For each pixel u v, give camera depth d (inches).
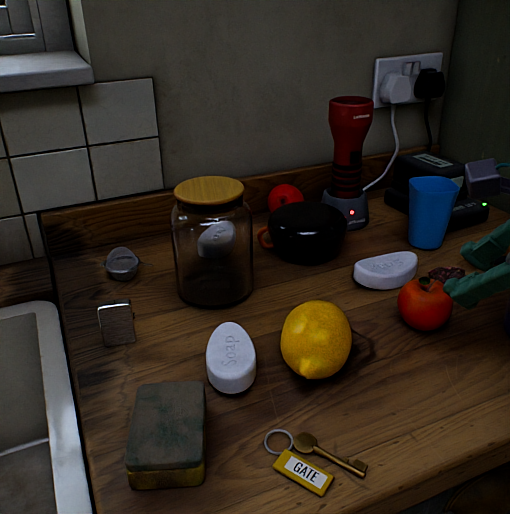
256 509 16.28
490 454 18.42
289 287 27.53
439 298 22.78
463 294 19.68
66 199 30.42
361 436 18.70
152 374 21.83
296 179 35.80
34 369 28.44
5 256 30.44
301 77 33.42
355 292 26.96
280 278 28.35
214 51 30.45
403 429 18.94
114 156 30.47
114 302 22.69
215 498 16.65
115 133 29.91
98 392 20.97
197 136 32.32
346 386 20.94
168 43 29.21
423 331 23.96
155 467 16.43
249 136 33.76
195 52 30.03
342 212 32.74
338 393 20.61
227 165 34.03
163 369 22.09
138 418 18.06
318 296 26.71
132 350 23.25
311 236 28.02
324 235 28.12
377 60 34.77
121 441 18.76
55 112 28.13
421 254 30.33
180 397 18.90
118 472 17.60
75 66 27.23
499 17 32.88
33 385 28.84
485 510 20.06
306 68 33.29
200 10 29.13
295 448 18.15
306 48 32.69
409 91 35.39
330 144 36.57
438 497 19.99
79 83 27.17
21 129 27.81
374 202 37.16
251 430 19.06
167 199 32.55
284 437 18.74
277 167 35.64
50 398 21.39
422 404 19.99
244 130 33.43
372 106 30.31
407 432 18.81
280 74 32.75
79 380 21.62
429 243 30.28
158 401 18.75
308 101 34.38
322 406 20.02
